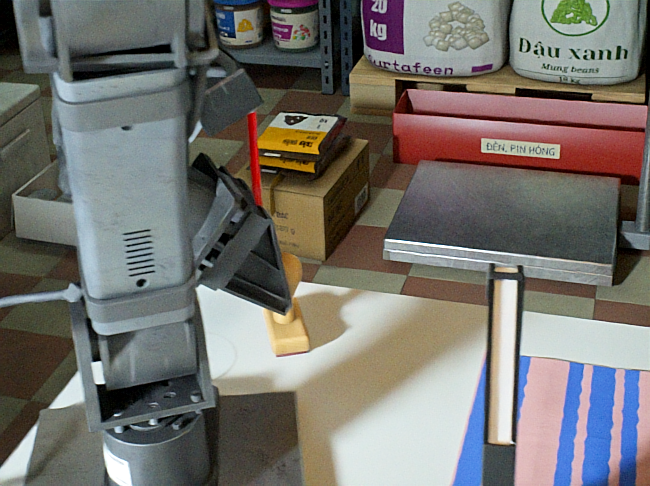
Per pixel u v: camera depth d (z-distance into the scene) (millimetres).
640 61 2977
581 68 2923
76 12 436
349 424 752
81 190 535
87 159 515
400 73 3112
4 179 2565
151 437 634
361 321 868
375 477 702
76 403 789
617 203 2431
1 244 2558
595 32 2873
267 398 764
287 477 689
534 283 2286
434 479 698
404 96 2925
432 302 888
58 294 665
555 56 2935
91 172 525
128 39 455
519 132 2708
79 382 812
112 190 539
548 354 815
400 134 2816
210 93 720
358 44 3708
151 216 561
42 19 599
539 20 2919
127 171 531
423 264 2379
